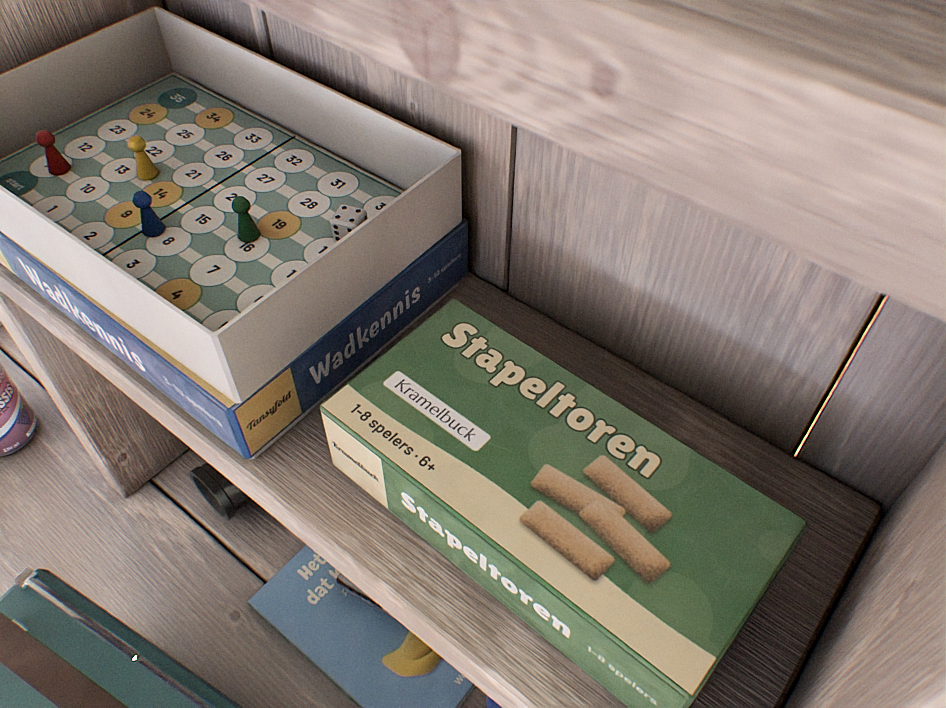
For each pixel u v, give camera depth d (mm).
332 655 665
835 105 99
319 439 424
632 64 113
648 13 110
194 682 504
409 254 433
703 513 332
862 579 341
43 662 465
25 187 469
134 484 770
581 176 401
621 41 112
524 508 333
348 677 653
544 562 317
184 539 746
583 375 454
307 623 682
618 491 338
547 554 319
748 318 387
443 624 359
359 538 386
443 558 380
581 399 370
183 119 516
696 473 345
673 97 112
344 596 698
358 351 436
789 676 345
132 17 518
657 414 437
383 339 451
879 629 244
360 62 458
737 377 416
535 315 485
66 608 521
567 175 407
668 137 117
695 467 347
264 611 689
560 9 116
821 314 358
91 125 511
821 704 262
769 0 111
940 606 190
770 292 369
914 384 350
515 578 327
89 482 785
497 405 368
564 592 309
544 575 313
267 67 489
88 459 803
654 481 342
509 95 132
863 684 220
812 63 101
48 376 628
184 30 522
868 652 239
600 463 347
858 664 243
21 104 488
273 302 358
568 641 329
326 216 454
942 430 355
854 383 370
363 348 439
